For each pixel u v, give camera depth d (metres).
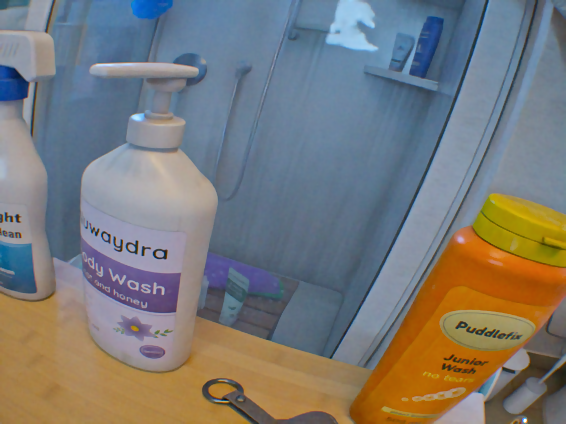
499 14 0.247
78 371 0.253
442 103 0.707
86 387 0.241
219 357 0.309
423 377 0.216
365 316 0.402
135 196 0.201
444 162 0.316
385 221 1.065
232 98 1.267
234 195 1.355
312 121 1.268
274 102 1.271
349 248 1.430
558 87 0.220
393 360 0.227
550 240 0.161
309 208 1.404
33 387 0.223
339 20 1.096
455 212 0.330
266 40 1.183
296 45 1.168
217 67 1.264
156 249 0.213
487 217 0.181
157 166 0.205
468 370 0.207
